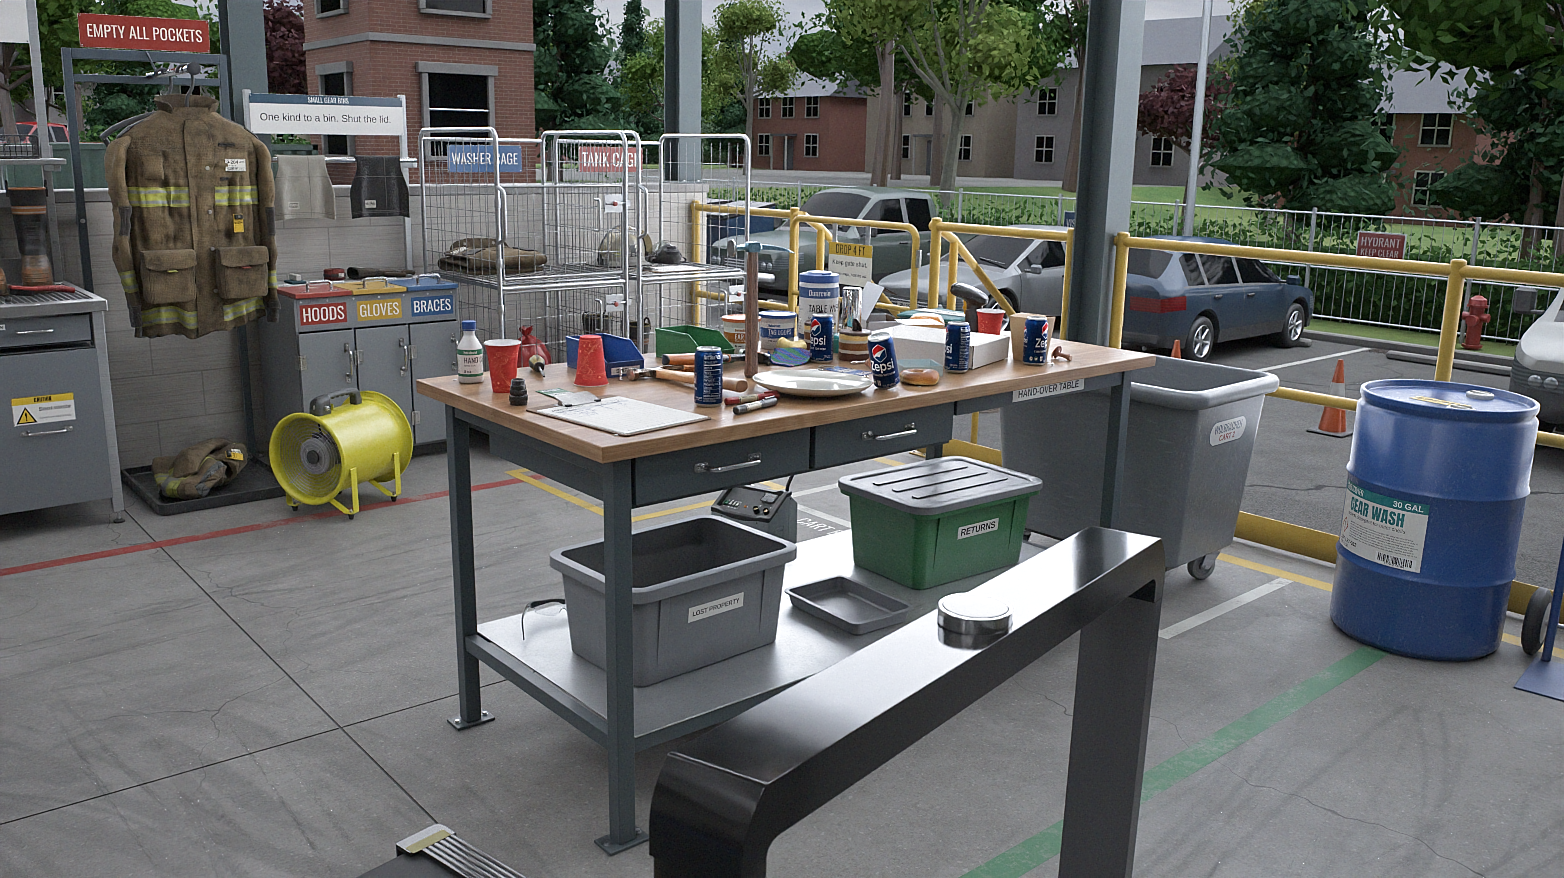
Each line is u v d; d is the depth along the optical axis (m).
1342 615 3.574
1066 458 3.934
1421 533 3.329
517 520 4.546
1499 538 3.304
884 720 0.888
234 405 5.359
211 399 5.288
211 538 4.258
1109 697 1.374
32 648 3.290
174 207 4.429
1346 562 3.554
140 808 2.510
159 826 2.446
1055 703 3.107
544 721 2.956
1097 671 1.378
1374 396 3.415
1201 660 3.387
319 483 4.484
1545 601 3.380
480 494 4.875
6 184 4.412
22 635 3.375
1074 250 4.797
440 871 2.169
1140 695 1.349
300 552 4.135
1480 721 3.025
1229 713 3.061
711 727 2.945
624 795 2.401
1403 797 2.655
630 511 2.278
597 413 2.410
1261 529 4.382
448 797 2.596
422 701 3.045
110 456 4.340
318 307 4.990
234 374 5.334
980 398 2.906
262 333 5.290
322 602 3.688
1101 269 4.709
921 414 2.777
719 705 2.533
